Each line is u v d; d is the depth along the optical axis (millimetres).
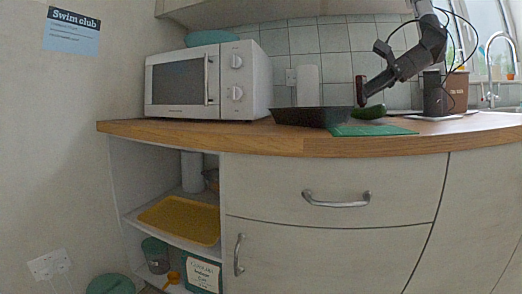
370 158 292
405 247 230
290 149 335
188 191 890
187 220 636
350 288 264
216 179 926
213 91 609
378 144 271
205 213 694
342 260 287
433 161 234
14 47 323
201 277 498
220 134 395
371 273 252
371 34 747
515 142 126
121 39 697
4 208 248
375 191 281
